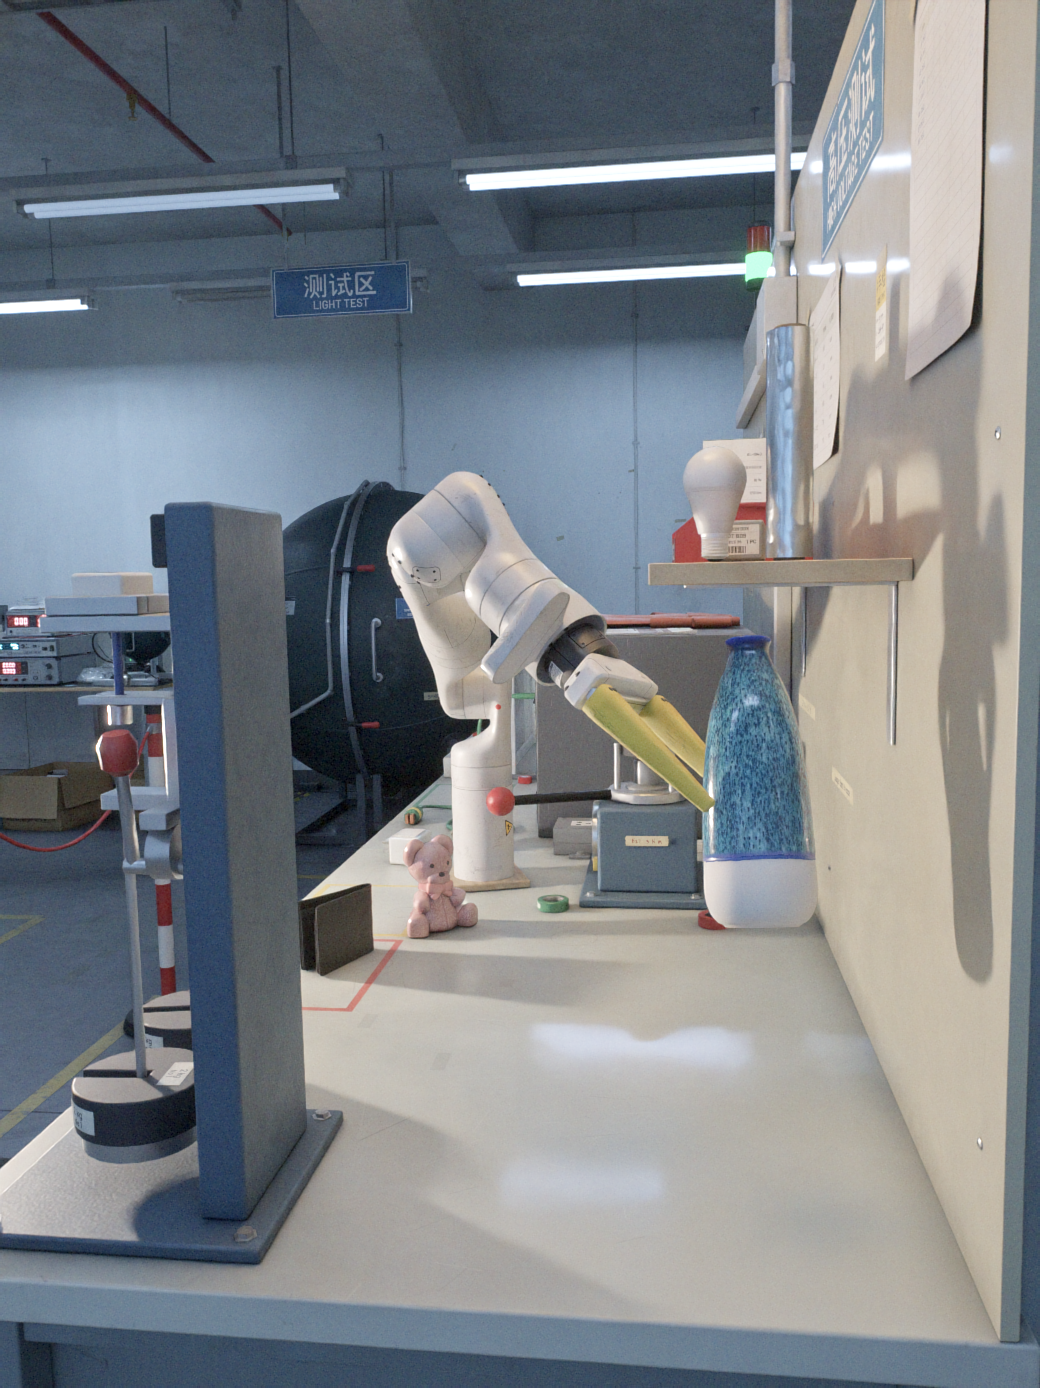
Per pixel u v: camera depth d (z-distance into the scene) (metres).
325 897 1.365
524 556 0.937
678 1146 0.919
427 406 6.541
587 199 6.045
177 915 4.327
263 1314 0.739
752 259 2.767
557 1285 0.742
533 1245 0.787
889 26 0.990
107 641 6.366
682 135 3.701
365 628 5.001
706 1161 0.895
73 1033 3.210
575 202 6.090
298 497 6.698
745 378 2.852
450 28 3.888
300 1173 0.865
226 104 4.752
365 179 5.676
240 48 4.255
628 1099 1.003
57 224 6.289
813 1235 0.792
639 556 6.479
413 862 1.486
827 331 1.371
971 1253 0.740
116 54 4.284
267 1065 0.843
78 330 6.760
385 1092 1.026
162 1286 0.749
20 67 4.376
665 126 5.078
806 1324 0.699
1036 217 0.608
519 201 5.683
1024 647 0.633
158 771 3.176
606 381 6.396
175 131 4.124
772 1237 0.791
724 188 5.914
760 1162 0.891
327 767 5.418
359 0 3.171
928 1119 0.862
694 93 4.734
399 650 5.017
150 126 4.965
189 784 0.769
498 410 6.491
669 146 3.682
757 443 1.521
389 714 5.101
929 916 0.855
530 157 3.741
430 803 2.336
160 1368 0.833
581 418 6.436
